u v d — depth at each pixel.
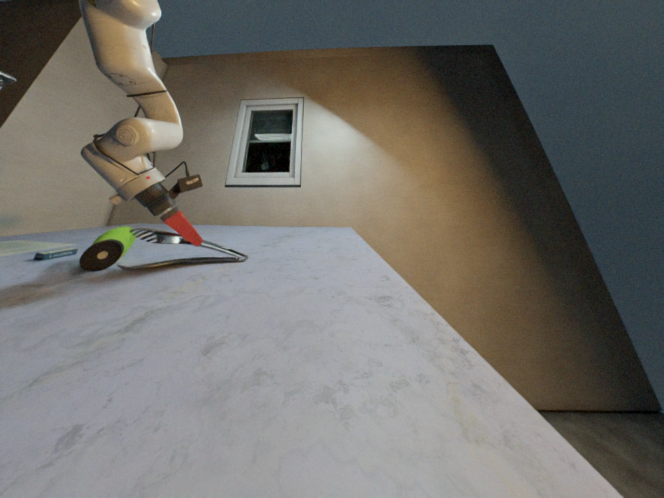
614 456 0.625
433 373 0.129
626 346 0.833
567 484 0.075
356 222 1.110
